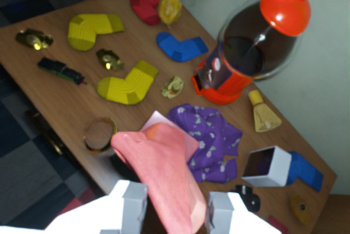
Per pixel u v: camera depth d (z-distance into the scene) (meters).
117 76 0.453
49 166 1.076
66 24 0.459
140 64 0.469
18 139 1.075
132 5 0.526
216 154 0.400
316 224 0.560
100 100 0.422
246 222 0.077
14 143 1.063
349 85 0.422
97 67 0.446
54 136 0.618
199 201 0.107
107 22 0.480
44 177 1.052
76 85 0.417
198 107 0.449
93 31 0.458
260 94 0.570
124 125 0.419
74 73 0.396
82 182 1.097
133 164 0.121
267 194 0.466
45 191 1.033
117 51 0.475
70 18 0.468
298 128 0.580
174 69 0.508
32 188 1.020
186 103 0.454
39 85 0.395
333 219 0.535
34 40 0.406
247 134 0.508
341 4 0.357
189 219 0.087
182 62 0.524
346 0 0.349
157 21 0.533
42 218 0.991
